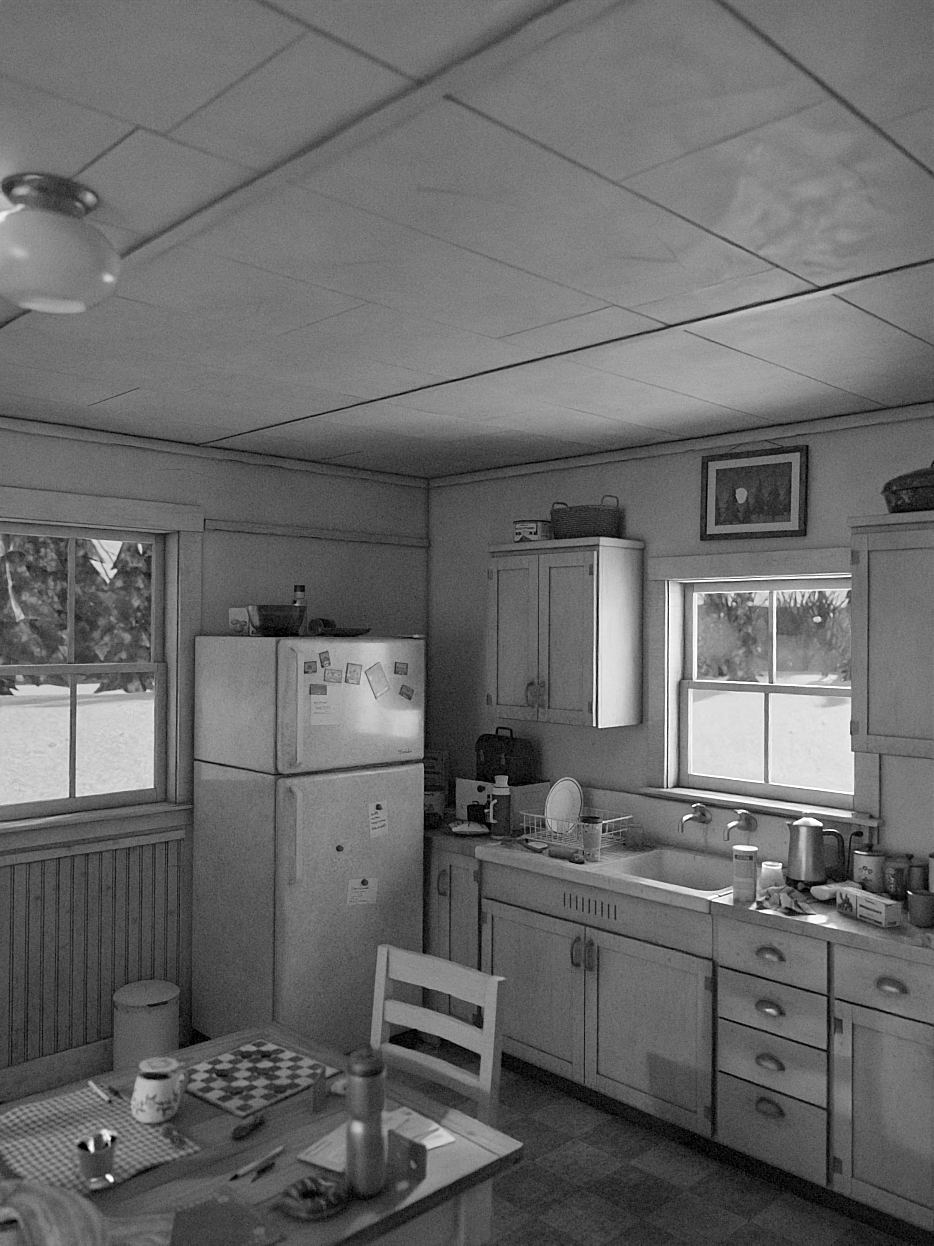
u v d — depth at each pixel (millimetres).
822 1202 3149
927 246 2051
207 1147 2025
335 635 4228
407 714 4216
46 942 3873
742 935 3258
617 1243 2949
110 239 2047
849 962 3002
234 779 4036
